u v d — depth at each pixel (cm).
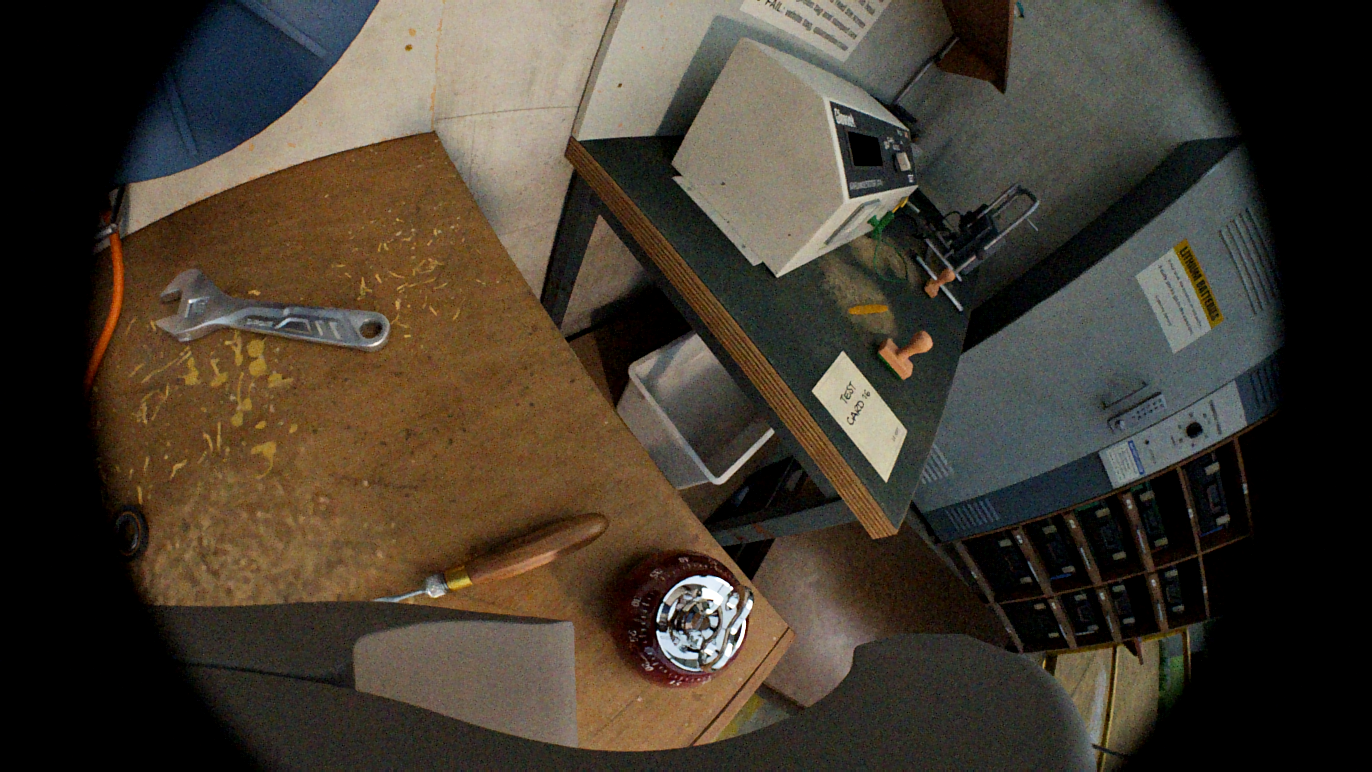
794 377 42.5
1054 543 115.7
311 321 18.4
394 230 25.2
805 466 47.6
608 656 18.3
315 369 18.1
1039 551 122.0
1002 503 125.0
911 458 45.4
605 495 23.5
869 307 58.3
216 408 13.4
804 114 37.7
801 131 38.9
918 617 81.7
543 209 58.6
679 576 18.8
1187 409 60.7
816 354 46.4
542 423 24.0
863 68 74.0
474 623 5.3
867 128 45.0
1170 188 54.2
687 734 17.1
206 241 16.0
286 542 13.1
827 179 39.6
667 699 18.1
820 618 71.4
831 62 65.2
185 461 10.9
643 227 46.3
